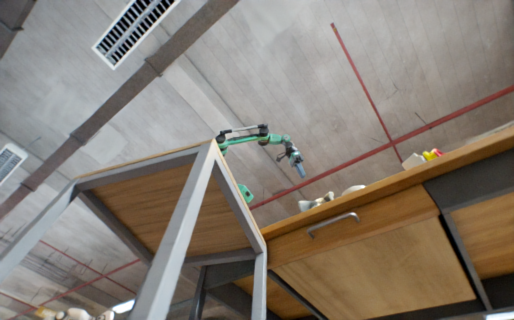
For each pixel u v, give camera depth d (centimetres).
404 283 80.3
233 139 109.7
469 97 303.1
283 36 282.1
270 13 269.9
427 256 71.3
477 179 59.1
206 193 70.4
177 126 364.8
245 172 404.6
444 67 285.9
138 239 86.8
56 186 429.0
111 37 251.6
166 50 265.1
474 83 293.2
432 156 70.7
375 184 71.8
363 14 262.8
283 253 79.9
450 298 83.1
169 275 34.4
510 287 84.9
